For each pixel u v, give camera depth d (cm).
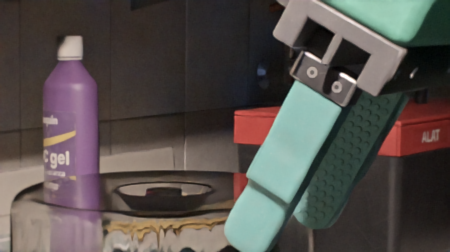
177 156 199.4
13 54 164.1
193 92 202.2
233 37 212.0
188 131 201.7
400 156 127.6
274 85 225.3
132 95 187.7
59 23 171.9
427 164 132.8
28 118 167.5
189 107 201.5
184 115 200.7
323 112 44.8
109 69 182.3
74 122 139.7
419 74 46.0
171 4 195.2
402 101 51.5
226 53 210.3
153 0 182.8
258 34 219.2
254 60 218.6
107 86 182.2
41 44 168.9
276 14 224.3
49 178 142.4
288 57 216.6
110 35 182.4
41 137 170.1
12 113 164.7
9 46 163.4
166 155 193.0
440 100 161.7
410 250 131.2
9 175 161.9
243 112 137.6
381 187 128.4
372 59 42.6
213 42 206.5
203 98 204.9
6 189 161.6
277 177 45.9
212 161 208.6
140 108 189.7
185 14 198.8
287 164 45.7
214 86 207.7
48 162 142.4
